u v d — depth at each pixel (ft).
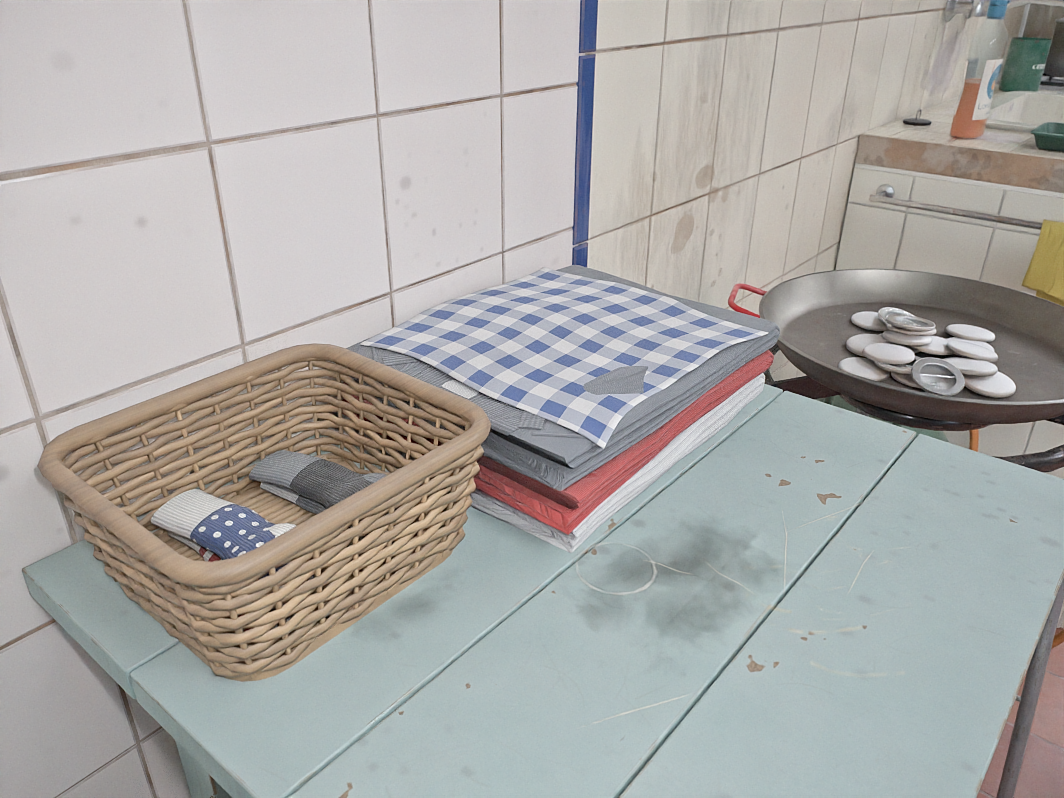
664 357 2.224
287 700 1.504
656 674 1.565
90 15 1.616
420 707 1.492
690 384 2.105
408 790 1.343
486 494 2.024
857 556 1.879
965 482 2.149
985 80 4.735
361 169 2.233
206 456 1.939
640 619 1.695
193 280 1.953
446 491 1.736
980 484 2.141
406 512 1.643
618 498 1.988
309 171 2.109
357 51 2.111
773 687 1.539
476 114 2.507
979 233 4.824
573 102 2.846
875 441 2.328
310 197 2.135
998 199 4.699
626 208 3.307
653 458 2.106
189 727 1.450
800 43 4.066
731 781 1.363
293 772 1.372
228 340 2.076
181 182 1.858
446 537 1.811
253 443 2.234
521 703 1.502
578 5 2.712
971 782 1.364
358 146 2.203
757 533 1.951
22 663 1.917
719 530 1.960
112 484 1.789
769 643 1.638
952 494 2.100
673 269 3.766
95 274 1.774
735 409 2.428
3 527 1.788
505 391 2.045
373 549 1.617
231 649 1.468
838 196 5.126
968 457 2.257
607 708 1.493
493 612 1.710
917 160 4.914
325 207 2.181
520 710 1.488
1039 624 1.690
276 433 2.078
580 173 2.981
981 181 4.742
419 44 2.258
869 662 1.596
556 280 2.739
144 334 1.901
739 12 3.521
